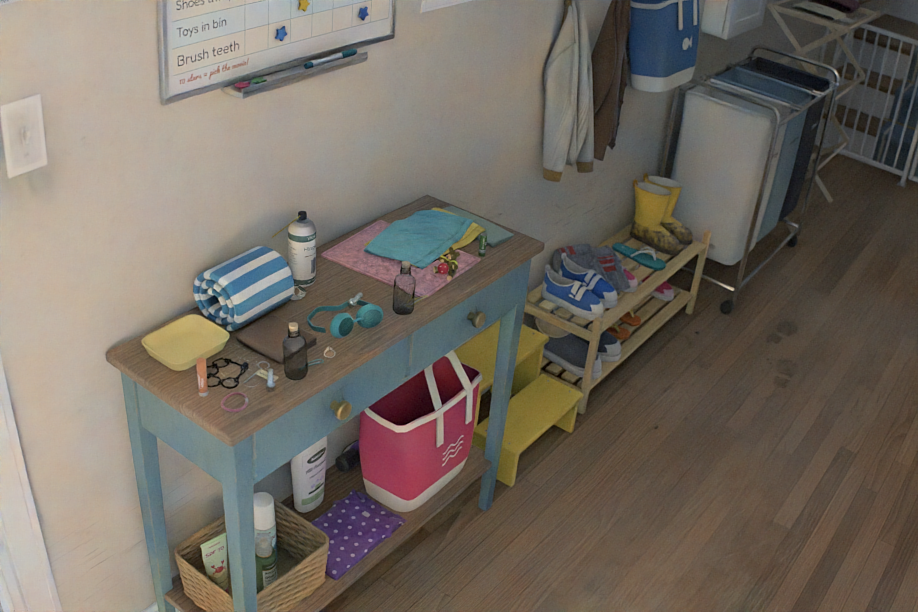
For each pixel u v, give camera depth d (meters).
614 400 2.940
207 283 1.670
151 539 1.836
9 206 1.355
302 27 1.708
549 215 2.848
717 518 2.521
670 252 3.163
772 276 3.725
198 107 1.595
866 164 4.938
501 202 2.582
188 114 1.582
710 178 3.292
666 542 2.431
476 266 1.969
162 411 1.607
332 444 2.352
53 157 1.389
